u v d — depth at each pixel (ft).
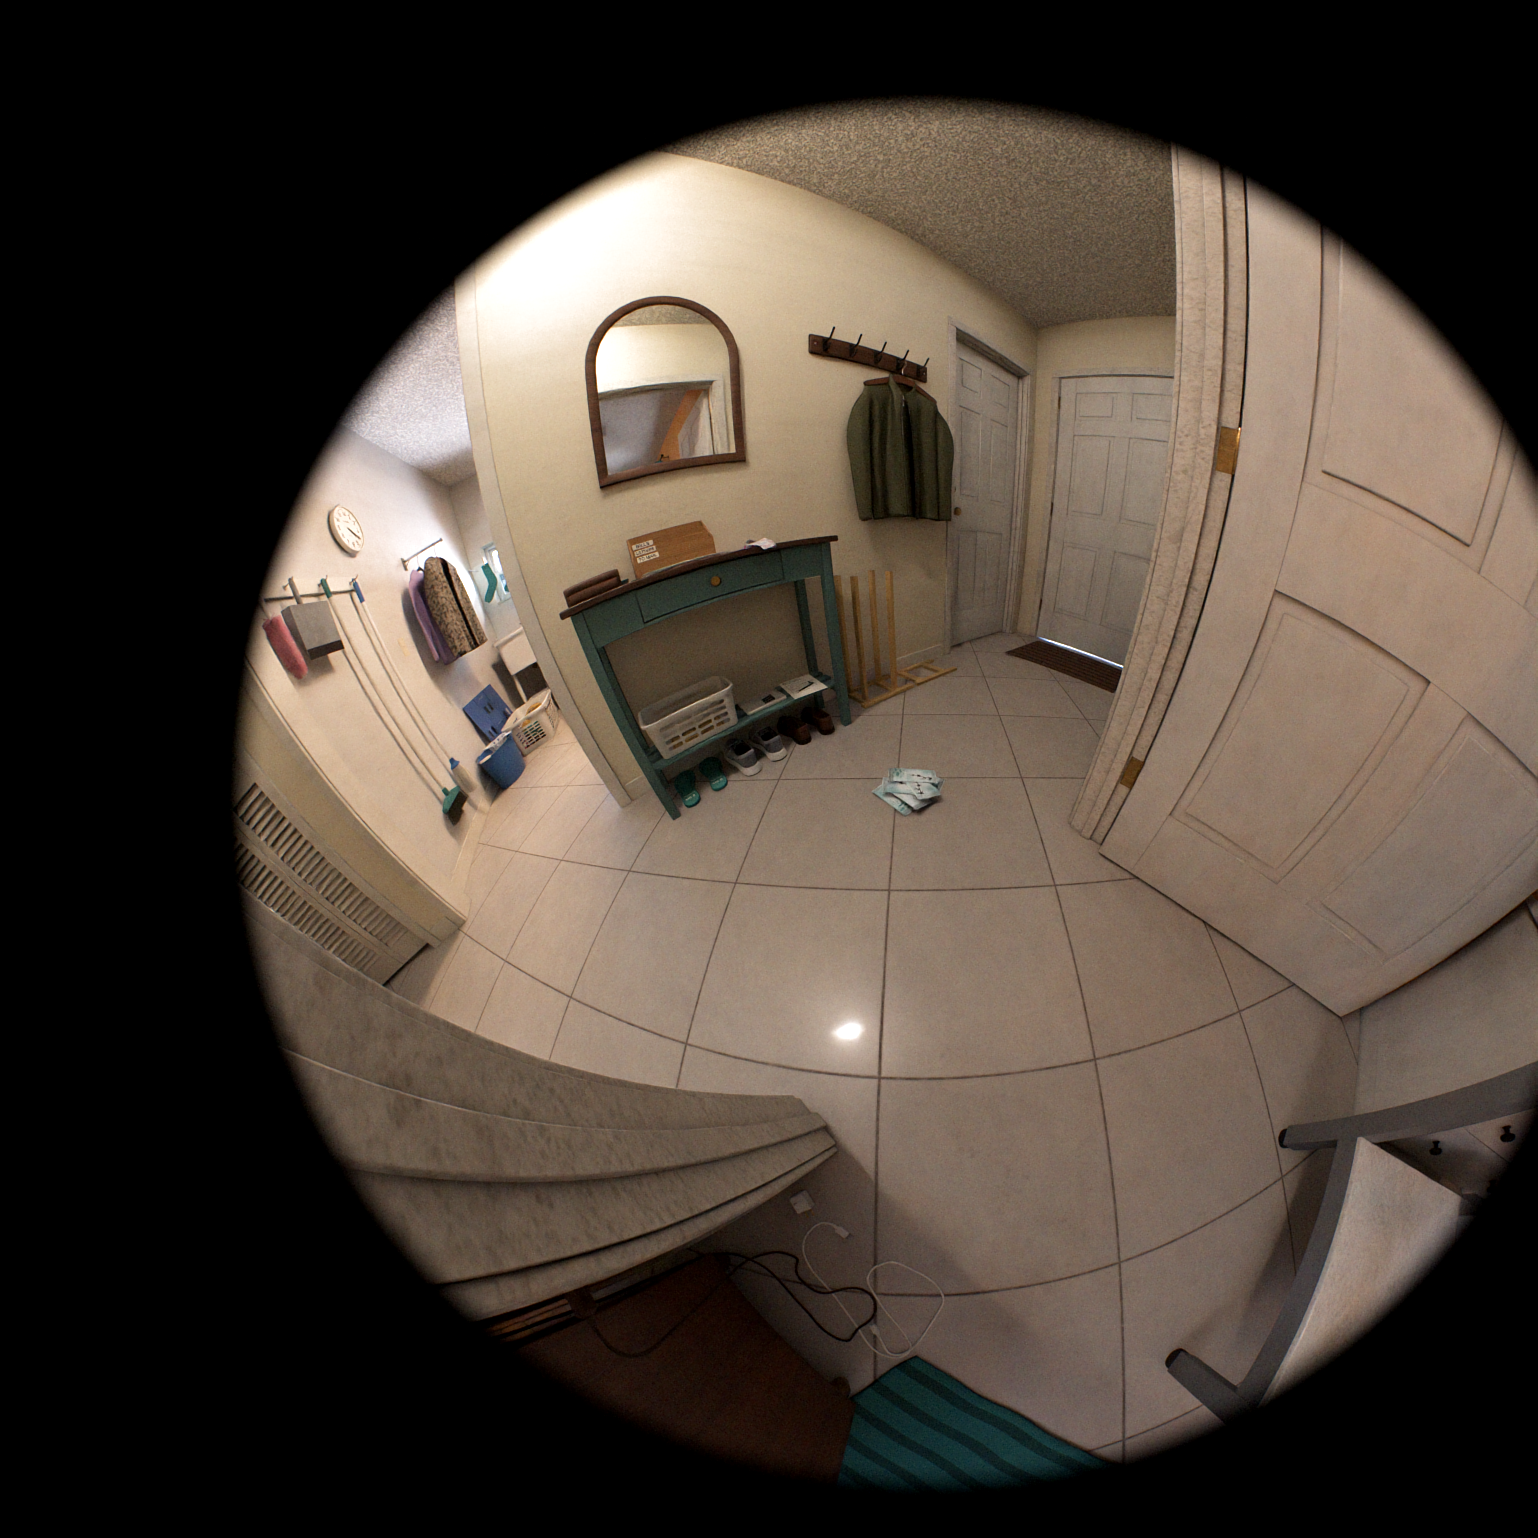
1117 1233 0.803
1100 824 3.007
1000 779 3.866
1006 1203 1.089
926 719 4.863
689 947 2.295
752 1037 1.847
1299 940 1.616
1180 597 1.570
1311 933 1.514
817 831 3.288
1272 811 1.597
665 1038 1.714
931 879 2.886
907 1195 1.156
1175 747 2.016
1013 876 2.894
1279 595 1.055
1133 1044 1.753
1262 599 1.136
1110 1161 1.187
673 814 3.329
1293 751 1.351
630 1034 1.663
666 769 3.823
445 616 1.876
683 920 2.472
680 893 2.672
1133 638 1.999
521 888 2.399
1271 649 1.232
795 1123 1.155
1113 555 5.641
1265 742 1.488
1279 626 1.135
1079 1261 0.714
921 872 2.941
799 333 1.642
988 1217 1.030
